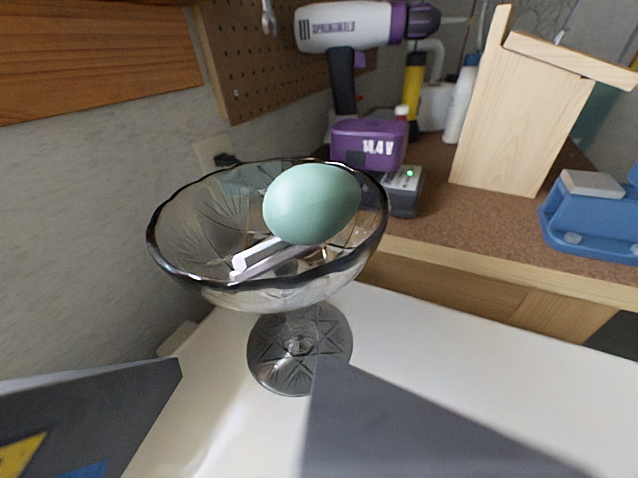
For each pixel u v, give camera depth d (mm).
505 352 267
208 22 303
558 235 310
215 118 372
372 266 424
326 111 684
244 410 237
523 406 228
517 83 344
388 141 331
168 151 320
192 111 337
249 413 235
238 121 381
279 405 239
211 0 274
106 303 295
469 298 379
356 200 186
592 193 282
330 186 169
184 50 294
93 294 281
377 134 332
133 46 249
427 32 393
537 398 232
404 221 375
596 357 258
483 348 271
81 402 64
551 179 453
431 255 349
